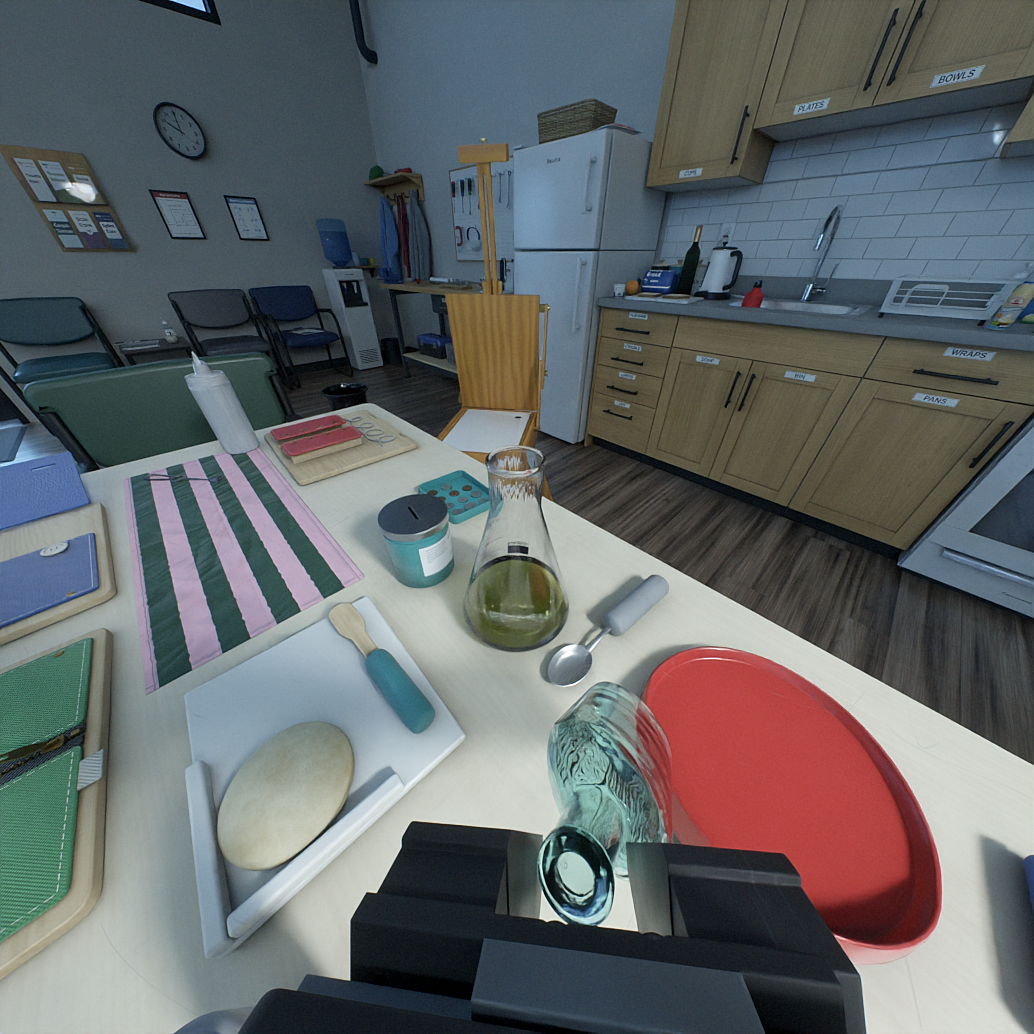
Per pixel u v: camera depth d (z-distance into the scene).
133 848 0.266
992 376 1.125
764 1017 0.051
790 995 0.051
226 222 3.095
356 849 0.265
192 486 0.678
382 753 0.304
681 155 1.647
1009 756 0.314
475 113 2.630
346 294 3.728
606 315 1.964
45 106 2.320
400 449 0.782
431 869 0.074
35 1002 0.211
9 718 0.324
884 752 0.300
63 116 2.377
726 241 1.881
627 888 0.249
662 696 0.350
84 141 2.468
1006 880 0.252
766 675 0.367
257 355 1.153
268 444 0.829
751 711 0.339
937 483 1.319
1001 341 1.064
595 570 0.499
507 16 2.203
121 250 2.767
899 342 1.236
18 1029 0.204
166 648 0.400
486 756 0.314
